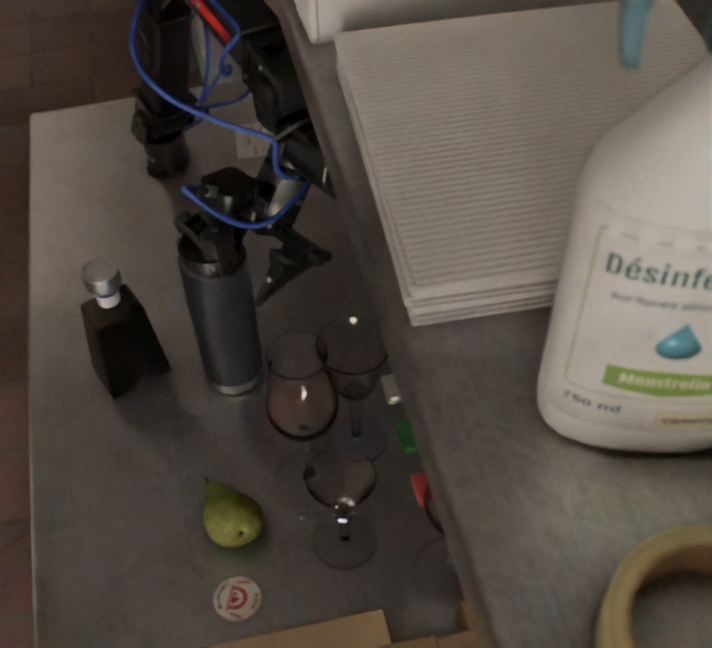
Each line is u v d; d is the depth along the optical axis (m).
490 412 0.467
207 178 0.944
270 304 1.211
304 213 1.319
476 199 0.528
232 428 1.089
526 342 0.496
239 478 1.046
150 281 1.241
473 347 0.494
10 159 2.813
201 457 1.064
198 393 1.122
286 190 0.989
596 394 0.420
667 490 0.437
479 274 0.491
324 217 1.313
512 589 0.407
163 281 1.240
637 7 0.296
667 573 0.408
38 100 3.002
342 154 0.596
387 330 0.517
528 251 0.501
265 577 0.969
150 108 1.267
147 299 1.220
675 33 0.633
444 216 0.519
